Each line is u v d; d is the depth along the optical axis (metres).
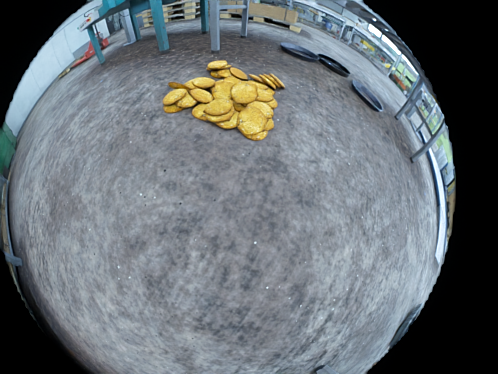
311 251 0.326
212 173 0.394
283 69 0.609
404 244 0.294
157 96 0.512
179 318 0.268
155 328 0.250
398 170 0.422
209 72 0.570
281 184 0.385
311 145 0.432
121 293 0.278
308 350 0.211
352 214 0.355
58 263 0.272
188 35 0.883
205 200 0.370
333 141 0.444
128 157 0.413
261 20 1.212
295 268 0.313
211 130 0.442
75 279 0.267
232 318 0.272
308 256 0.322
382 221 0.341
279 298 0.288
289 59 0.678
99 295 0.264
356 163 0.417
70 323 0.175
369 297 0.249
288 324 0.258
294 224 0.351
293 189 0.381
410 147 0.516
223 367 0.206
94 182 0.385
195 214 0.359
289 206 0.366
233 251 0.331
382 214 0.350
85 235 0.325
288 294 0.291
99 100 0.552
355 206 0.363
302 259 0.320
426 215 0.320
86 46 2.123
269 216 0.358
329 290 0.284
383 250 0.304
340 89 0.599
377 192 0.379
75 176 0.394
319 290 0.287
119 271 0.300
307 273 0.307
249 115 0.407
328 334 0.225
